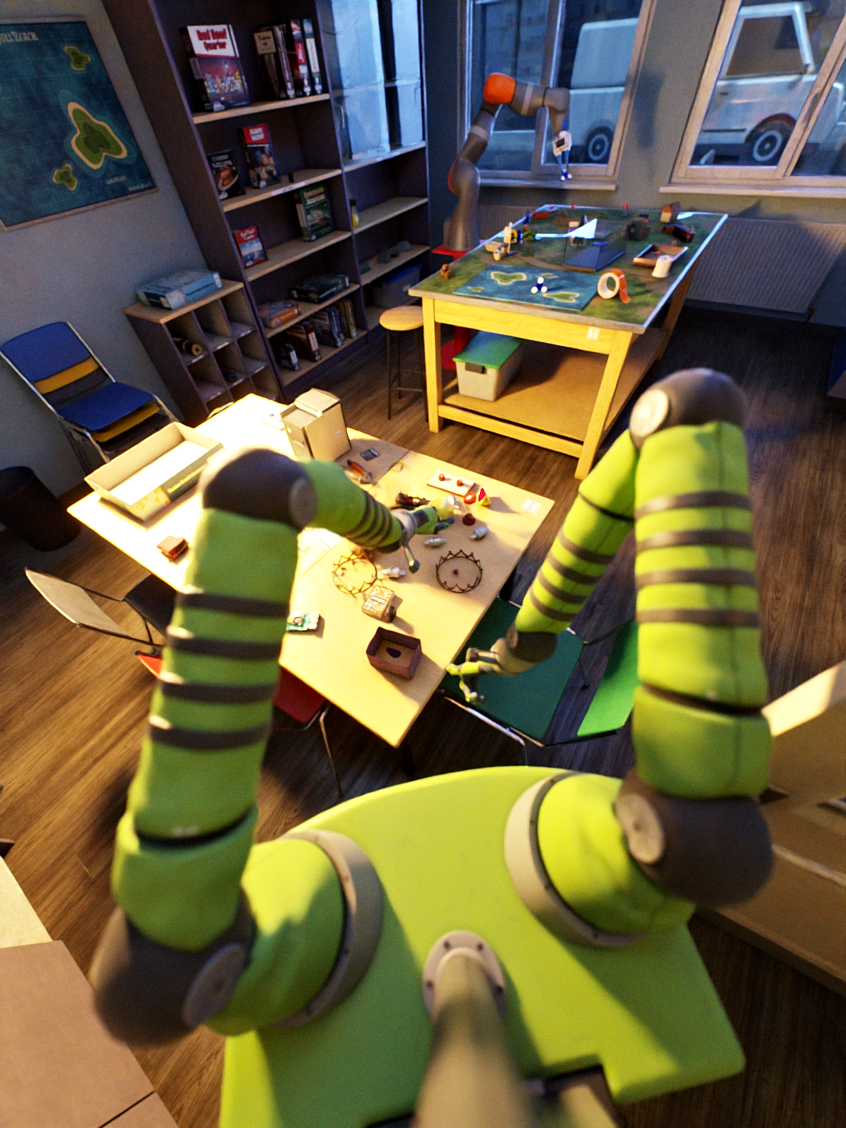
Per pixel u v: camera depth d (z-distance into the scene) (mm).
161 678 337
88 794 1587
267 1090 417
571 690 1696
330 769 1577
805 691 430
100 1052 1023
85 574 2312
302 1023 419
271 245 3088
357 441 1634
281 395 3236
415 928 485
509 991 447
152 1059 1144
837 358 2812
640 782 383
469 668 787
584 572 550
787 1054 1065
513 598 1997
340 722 1686
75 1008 1078
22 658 1996
